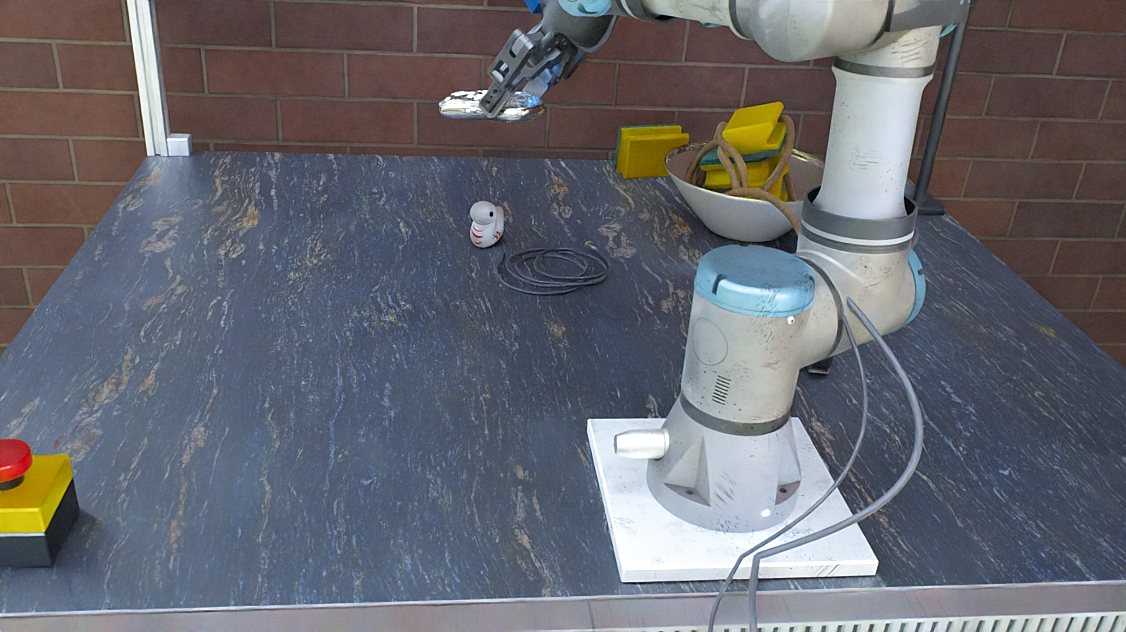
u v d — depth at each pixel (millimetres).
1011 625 791
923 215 1508
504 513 845
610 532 827
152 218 1325
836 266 814
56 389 964
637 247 1341
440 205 1426
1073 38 1715
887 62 750
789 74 1690
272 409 958
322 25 1570
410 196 1448
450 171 1547
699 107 1699
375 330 1102
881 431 989
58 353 1021
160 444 899
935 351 1140
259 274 1203
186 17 1543
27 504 736
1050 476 941
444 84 1634
